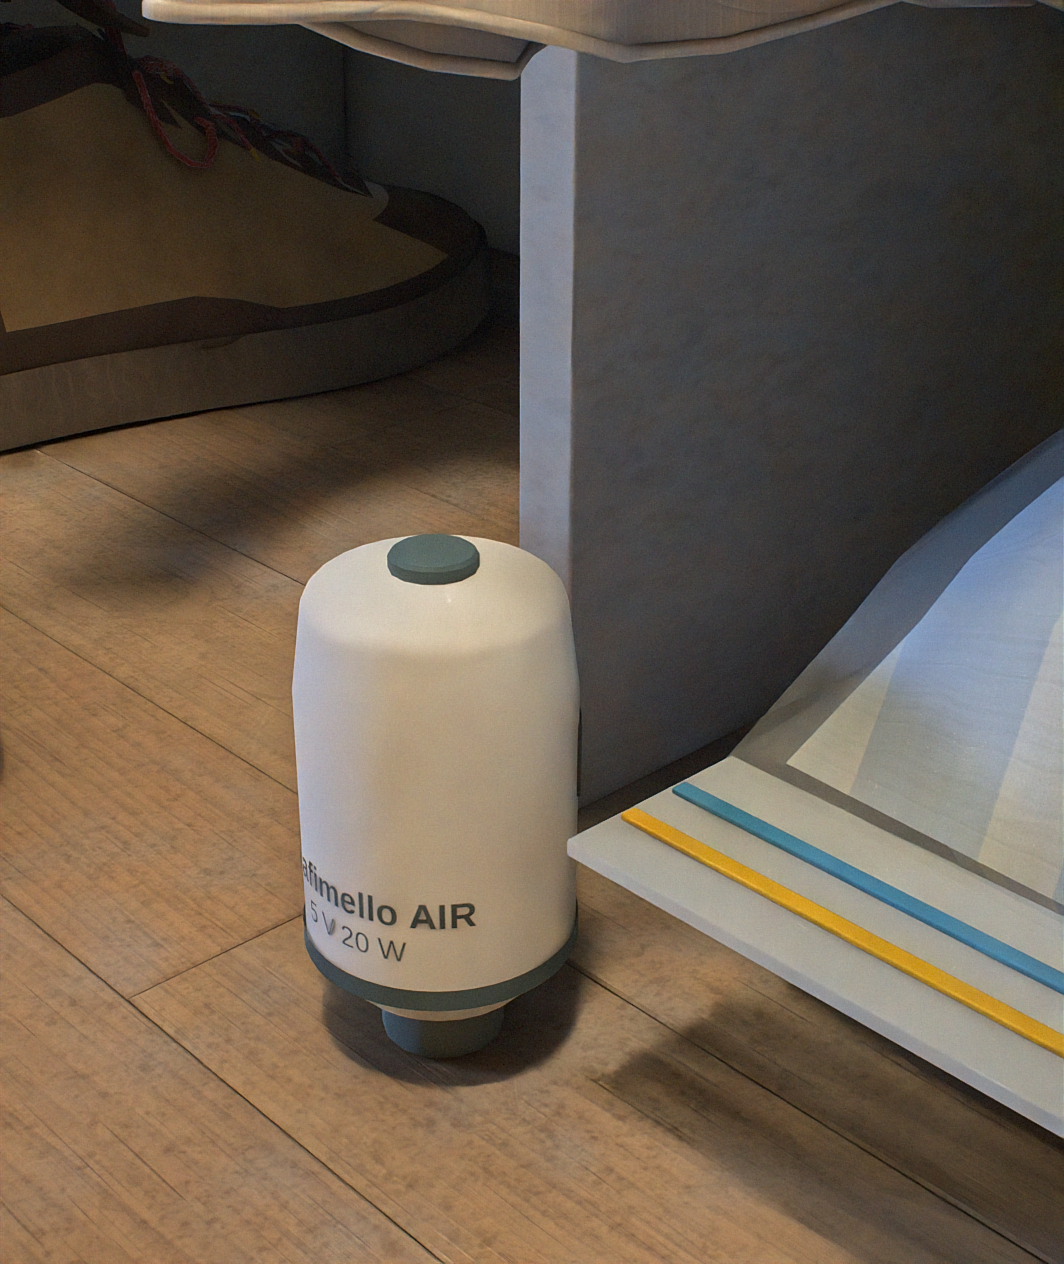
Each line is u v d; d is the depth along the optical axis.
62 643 0.581
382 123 1.056
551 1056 0.401
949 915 0.317
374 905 0.366
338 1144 0.376
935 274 0.524
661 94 0.423
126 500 0.687
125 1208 0.359
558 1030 0.409
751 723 0.535
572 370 0.434
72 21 0.936
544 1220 0.357
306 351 0.784
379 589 0.352
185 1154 0.373
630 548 0.470
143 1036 0.406
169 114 0.737
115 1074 0.395
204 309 0.757
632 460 0.459
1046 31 0.523
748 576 0.510
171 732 0.529
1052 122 0.540
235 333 0.769
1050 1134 0.379
